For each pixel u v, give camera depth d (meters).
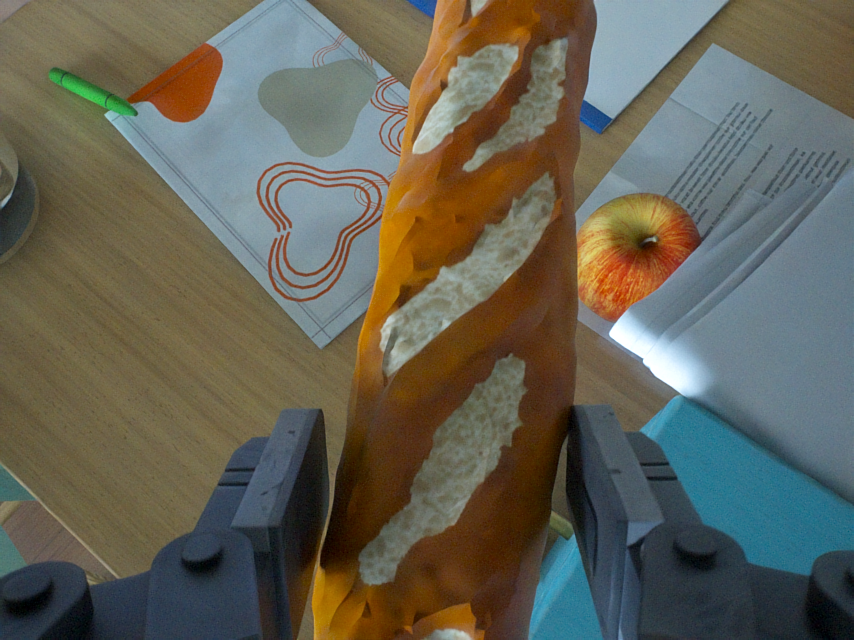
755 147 0.497
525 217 0.136
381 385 0.127
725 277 0.364
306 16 0.550
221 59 0.539
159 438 0.443
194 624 0.079
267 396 0.450
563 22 0.157
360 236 0.483
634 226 0.410
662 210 0.407
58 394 0.456
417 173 0.143
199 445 0.441
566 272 0.134
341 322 0.462
